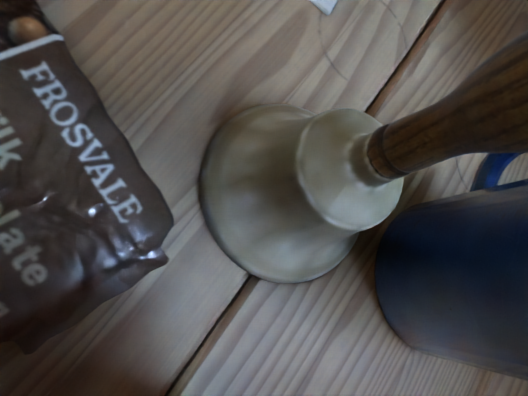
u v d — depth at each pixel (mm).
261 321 187
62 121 156
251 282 189
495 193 169
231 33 200
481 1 274
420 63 245
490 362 166
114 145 162
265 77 204
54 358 154
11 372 148
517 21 286
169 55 187
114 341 162
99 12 177
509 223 150
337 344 200
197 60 192
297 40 214
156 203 166
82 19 174
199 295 178
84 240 154
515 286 141
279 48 209
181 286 175
